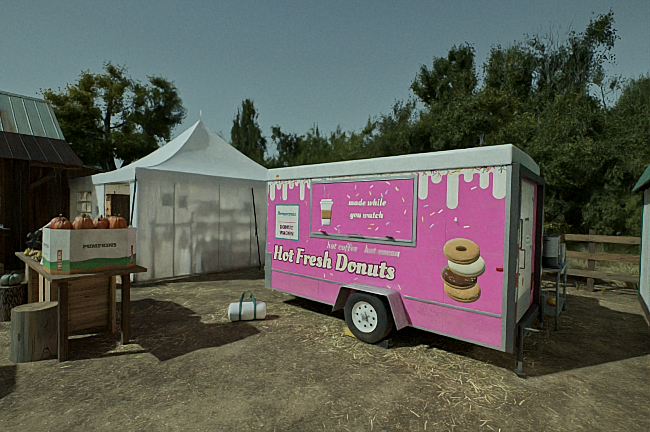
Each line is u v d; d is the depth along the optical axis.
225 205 8.082
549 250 4.582
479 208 3.248
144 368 3.171
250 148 31.444
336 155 17.341
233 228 8.283
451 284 3.433
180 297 5.707
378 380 3.041
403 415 2.525
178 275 7.230
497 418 2.513
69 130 28.747
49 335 3.362
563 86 17.558
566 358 3.598
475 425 2.424
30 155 7.884
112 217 3.865
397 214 3.825
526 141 12.215
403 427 2.384
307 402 2.668
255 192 8.776
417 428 2.376
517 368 3.338
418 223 3.671
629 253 10.262
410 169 3.726
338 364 3.341
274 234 5.299
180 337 3.948
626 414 2.599
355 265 4.244
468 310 3.316
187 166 8.234
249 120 32.140
